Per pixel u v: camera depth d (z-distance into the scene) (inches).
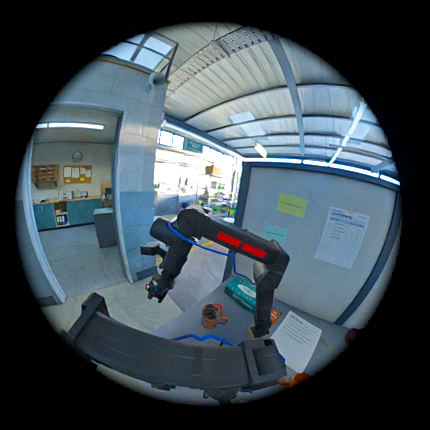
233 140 228.38
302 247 20.46
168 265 11.12
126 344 2.61
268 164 23.04
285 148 223.91
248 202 28.24
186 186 216.34
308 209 19.24
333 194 15.64
